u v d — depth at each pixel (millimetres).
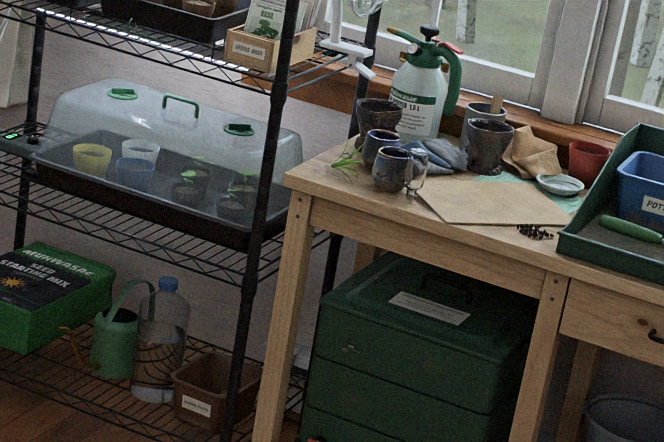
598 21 3376
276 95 3074
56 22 3894
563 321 2944
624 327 2896
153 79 3817
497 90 3532
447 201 3076
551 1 3428
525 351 3145
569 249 2912
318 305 3780
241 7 3462
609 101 3429
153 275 3962
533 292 2964
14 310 3578
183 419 3437
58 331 3690
